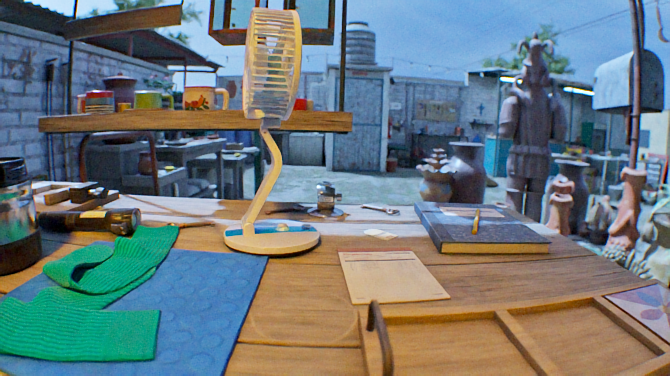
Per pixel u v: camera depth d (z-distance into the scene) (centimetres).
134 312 24.0
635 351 17.4
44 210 46.5
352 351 23.0
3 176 26.2
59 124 72.1
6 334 16.0
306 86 810.0
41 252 32.6
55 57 162.2
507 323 23.2
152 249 36.6
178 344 21.5
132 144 211.5
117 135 108.9
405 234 50.4
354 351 23.0
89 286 25.9
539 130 242.8
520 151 251.9
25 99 141.6
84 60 193.0
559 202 148.5
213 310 26.6
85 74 196.6
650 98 156.7
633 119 161.6
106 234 43.3
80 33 77.0
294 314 27.9
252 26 37.4
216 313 26.2
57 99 170.2
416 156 781.8
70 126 72.3
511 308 25.4
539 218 258.7
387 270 37.0
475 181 278.8
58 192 52.0
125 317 23.0
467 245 42.2
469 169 279.4
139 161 201.5
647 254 134.9
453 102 817.8
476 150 285.2
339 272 36.8
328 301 30.4
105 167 198.4
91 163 197.7
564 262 37.9
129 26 77.3
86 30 76.9
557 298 26.2
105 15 76.4
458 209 59.0
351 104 673.6
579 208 252.1
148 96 83.4
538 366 17.9
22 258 28.3
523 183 258.9
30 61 140.8
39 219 40.9
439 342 22.7
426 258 41.0
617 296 24.6
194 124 73.0
